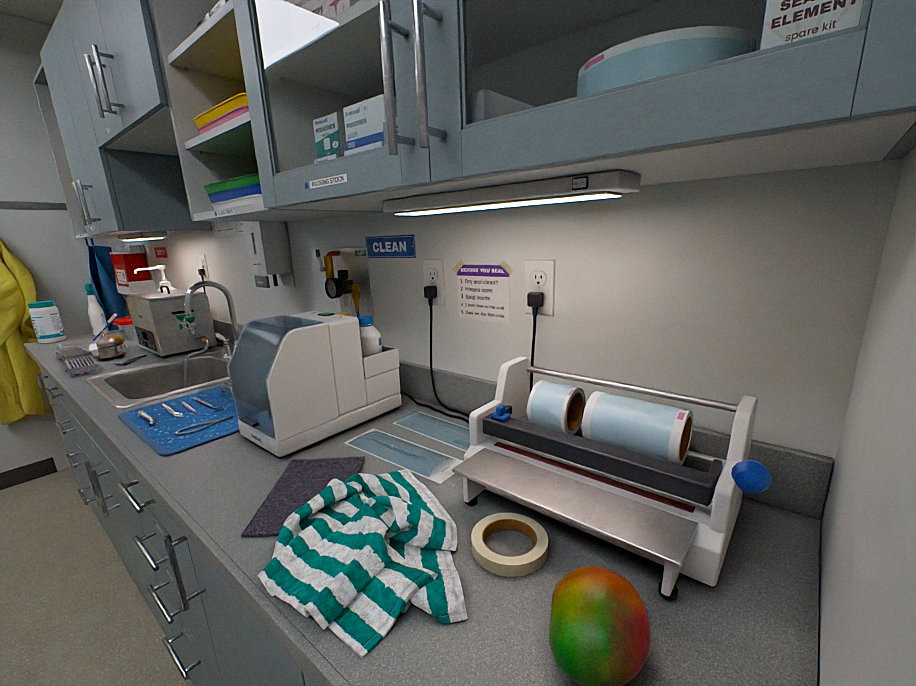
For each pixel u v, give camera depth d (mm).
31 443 2588
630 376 799
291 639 484
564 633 410
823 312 598
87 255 2659
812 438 640
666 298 727
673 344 737
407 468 833
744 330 664
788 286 617
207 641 959
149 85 1105
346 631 486
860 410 484
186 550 880
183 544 885
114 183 1575
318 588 534
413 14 477
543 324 894
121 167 1584
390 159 611
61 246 2562
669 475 553
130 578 1793
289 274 1510
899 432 299
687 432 684
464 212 960
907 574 228
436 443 931
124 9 1097
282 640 505
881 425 360
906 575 229
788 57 320
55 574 1833
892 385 348
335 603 499
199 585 876
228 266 1836
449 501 724
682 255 696
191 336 1803
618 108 404
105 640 1512
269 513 702
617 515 557
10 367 2406
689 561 531
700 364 716
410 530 629
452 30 498
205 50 1006
